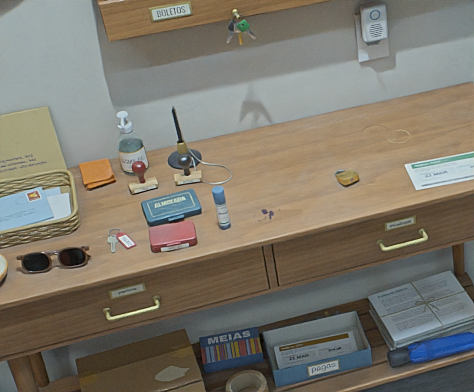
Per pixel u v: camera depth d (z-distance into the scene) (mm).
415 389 2969
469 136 2474
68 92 2300
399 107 2570
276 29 2379
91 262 2164
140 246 2199
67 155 2393
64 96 2303
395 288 2856
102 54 2273
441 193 2315
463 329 2800
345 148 2447
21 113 2282
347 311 2884
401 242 2377
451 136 2475
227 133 2503
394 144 2456
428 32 2524
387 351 2769
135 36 2191
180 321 2815
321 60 2469
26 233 2194
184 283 2232
